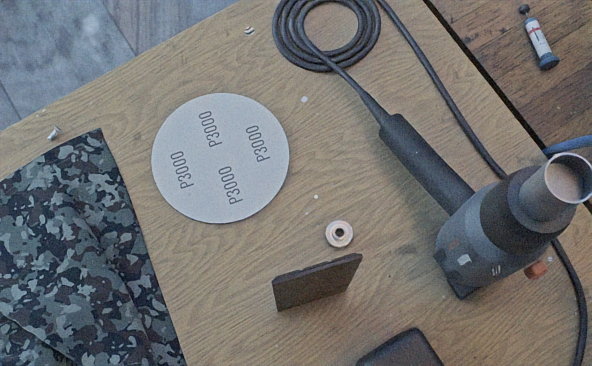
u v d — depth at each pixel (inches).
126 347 23.89
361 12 29.19
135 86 28.24
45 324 23.88
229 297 25.51
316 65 28.34
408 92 28.25
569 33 31.46
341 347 24.96
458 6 31.85
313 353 24.88
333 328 25.18
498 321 25.30
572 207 16.90
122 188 26.75
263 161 27.11
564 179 17.32
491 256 20.75
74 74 67.48
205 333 25.08
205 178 26.86
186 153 27.19
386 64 28.66
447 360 24.84
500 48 31.16
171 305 25.40
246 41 28.95
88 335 23.90
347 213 26.58
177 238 26.21
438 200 24.35
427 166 24.45
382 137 26.19
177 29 69.17
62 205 25.95
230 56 28.72
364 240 26.24
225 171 26.96
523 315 25.37
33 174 26.87
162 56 28.70
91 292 24.81
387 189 26.91
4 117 65.95
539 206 17.48
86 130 27.60
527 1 31.98
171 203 26.53
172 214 26.51
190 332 25.09
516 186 18.62
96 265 25.27
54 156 27.14
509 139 27.62
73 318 24.07
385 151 27.41
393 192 26.87
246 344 24.97
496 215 19.23
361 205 26.69
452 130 27.73
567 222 18.30
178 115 27.71
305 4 29.55
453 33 31.62
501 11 31.79
